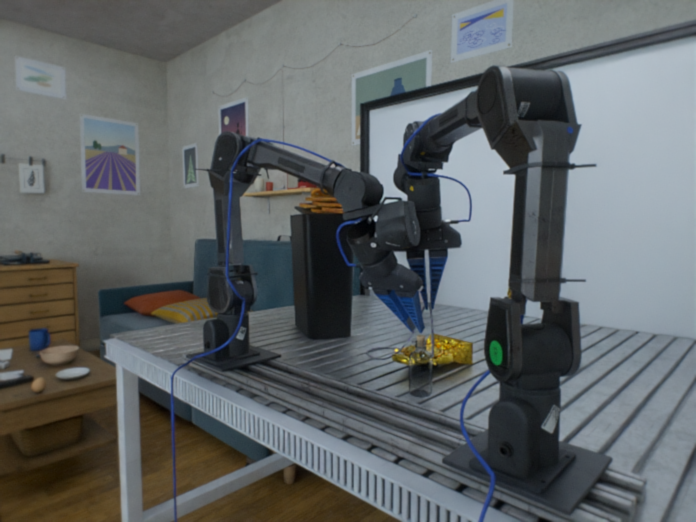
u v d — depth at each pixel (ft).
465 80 5.103
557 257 1.582
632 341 3.794
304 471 6.401
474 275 5.255
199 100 12.507
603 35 5.766
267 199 10.606
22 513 5.462
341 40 8.813
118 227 12.970
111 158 12.738
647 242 4.070
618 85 4.160
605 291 4.324
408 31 7.755
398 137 5.893
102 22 11.012
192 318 8.434
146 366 3.290
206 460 6.701
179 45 12.410
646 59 4.003
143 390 8.646
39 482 6.124
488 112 1.683
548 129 1.531
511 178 4.894
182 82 13.090
